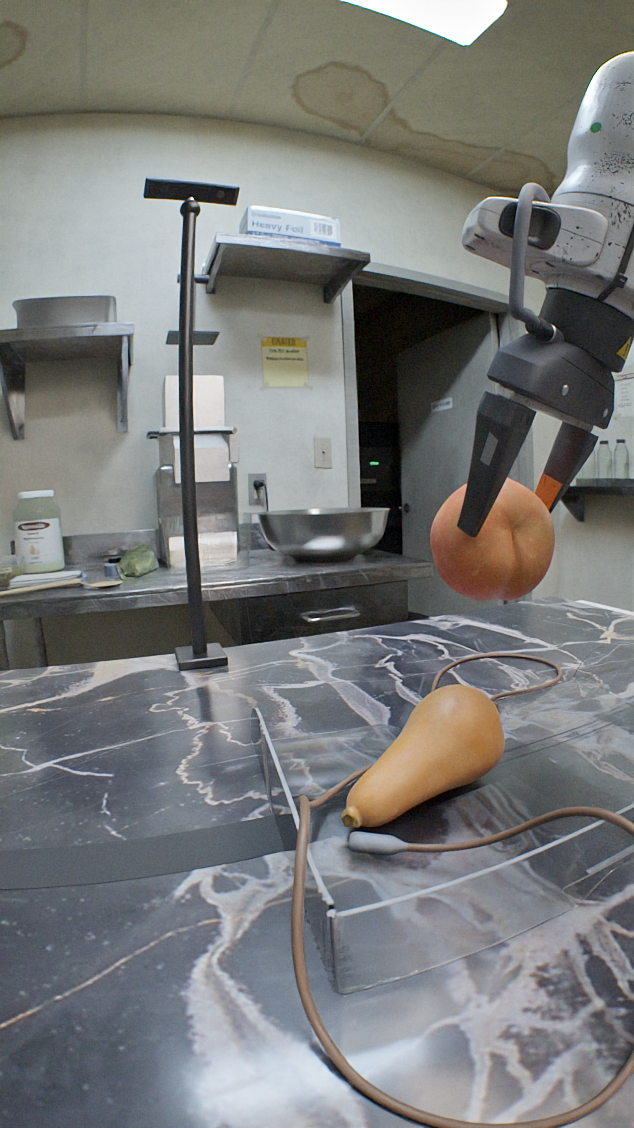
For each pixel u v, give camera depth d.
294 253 1.441
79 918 0.181
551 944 0.160
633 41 0.775
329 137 1.632
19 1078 0.086
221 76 1.194
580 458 0.296
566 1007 0.124
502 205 0.192
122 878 0.215
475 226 0.204
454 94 1.297
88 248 1.385
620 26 0.728
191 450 0.541
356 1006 0.142
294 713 0.433
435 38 0.997
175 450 1.212
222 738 0.386
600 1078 0.086
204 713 0.434
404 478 3.115
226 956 0.169
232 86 1.259
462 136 1.573
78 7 0.707
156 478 1.312
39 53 0.855
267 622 1.178
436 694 0.295
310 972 0.161
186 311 0.514
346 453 1.855
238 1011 0.139
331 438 1.825
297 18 0.925
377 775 0.259
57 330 1.130
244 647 0.634
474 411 2.428
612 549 2.047
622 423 1.907
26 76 0.944
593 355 0.222
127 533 1.558
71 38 0.835
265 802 0.296
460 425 2.548
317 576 1.197
